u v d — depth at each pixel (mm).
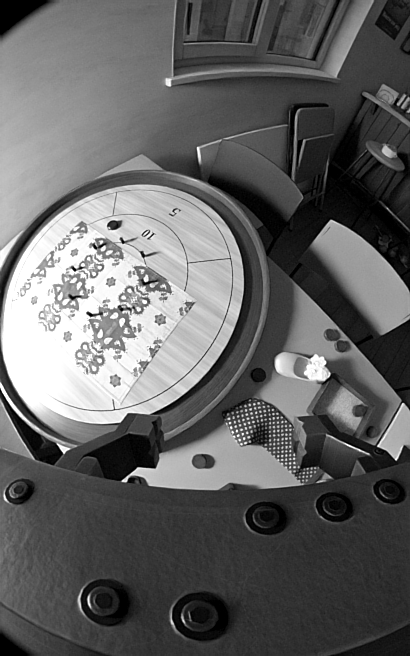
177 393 426
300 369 506
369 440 504
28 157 306
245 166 675
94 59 210
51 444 791
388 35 473
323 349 541
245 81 573
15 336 363
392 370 1440
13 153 259
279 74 590
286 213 682
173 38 273
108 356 412
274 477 438
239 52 480
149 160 602
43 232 440
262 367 498
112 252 470
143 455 74
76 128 356
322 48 611
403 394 1413
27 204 409
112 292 447
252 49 486
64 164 420
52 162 382
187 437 427
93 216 484
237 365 478
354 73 775
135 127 499
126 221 499
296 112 836
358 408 505
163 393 420
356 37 479
